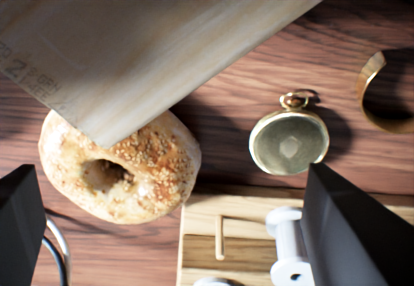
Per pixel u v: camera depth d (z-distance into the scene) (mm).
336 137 328
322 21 278
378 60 283
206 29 184
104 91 205
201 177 358
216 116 324
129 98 206
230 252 366
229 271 355
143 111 210
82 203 333
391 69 294
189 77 198
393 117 315
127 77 200
